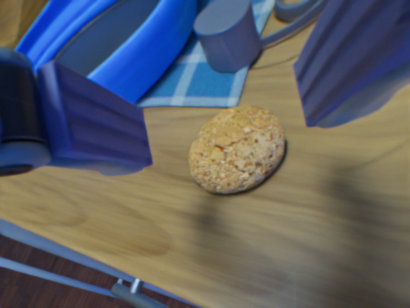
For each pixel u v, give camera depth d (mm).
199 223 117
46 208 181
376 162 88
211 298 103
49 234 169
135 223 136
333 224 89
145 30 132
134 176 148
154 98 158
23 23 344
